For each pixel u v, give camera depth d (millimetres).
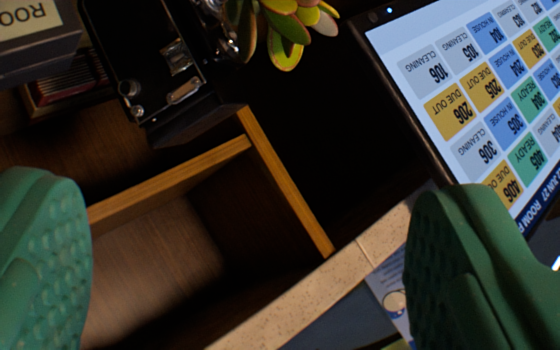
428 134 567
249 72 851
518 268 57
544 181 641
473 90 652
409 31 640
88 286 74
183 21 392
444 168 554
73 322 65
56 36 291
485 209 70
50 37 289
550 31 859
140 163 665
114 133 666
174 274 608
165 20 386
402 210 598
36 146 590
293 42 288
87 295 72
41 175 68
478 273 58
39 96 446
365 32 595
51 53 302
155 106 375
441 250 69
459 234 65
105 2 394
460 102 626
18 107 526
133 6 390
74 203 72
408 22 648
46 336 56
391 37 615
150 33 385
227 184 604
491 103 660
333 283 497
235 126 562
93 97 521
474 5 757
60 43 298
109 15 392
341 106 925
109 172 633
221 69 414
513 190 597
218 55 382
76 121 641
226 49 404
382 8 635
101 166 631
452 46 675
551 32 860
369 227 561
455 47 677
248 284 612
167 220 644
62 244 66
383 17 627
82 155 622
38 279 51
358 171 870
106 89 525
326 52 973
